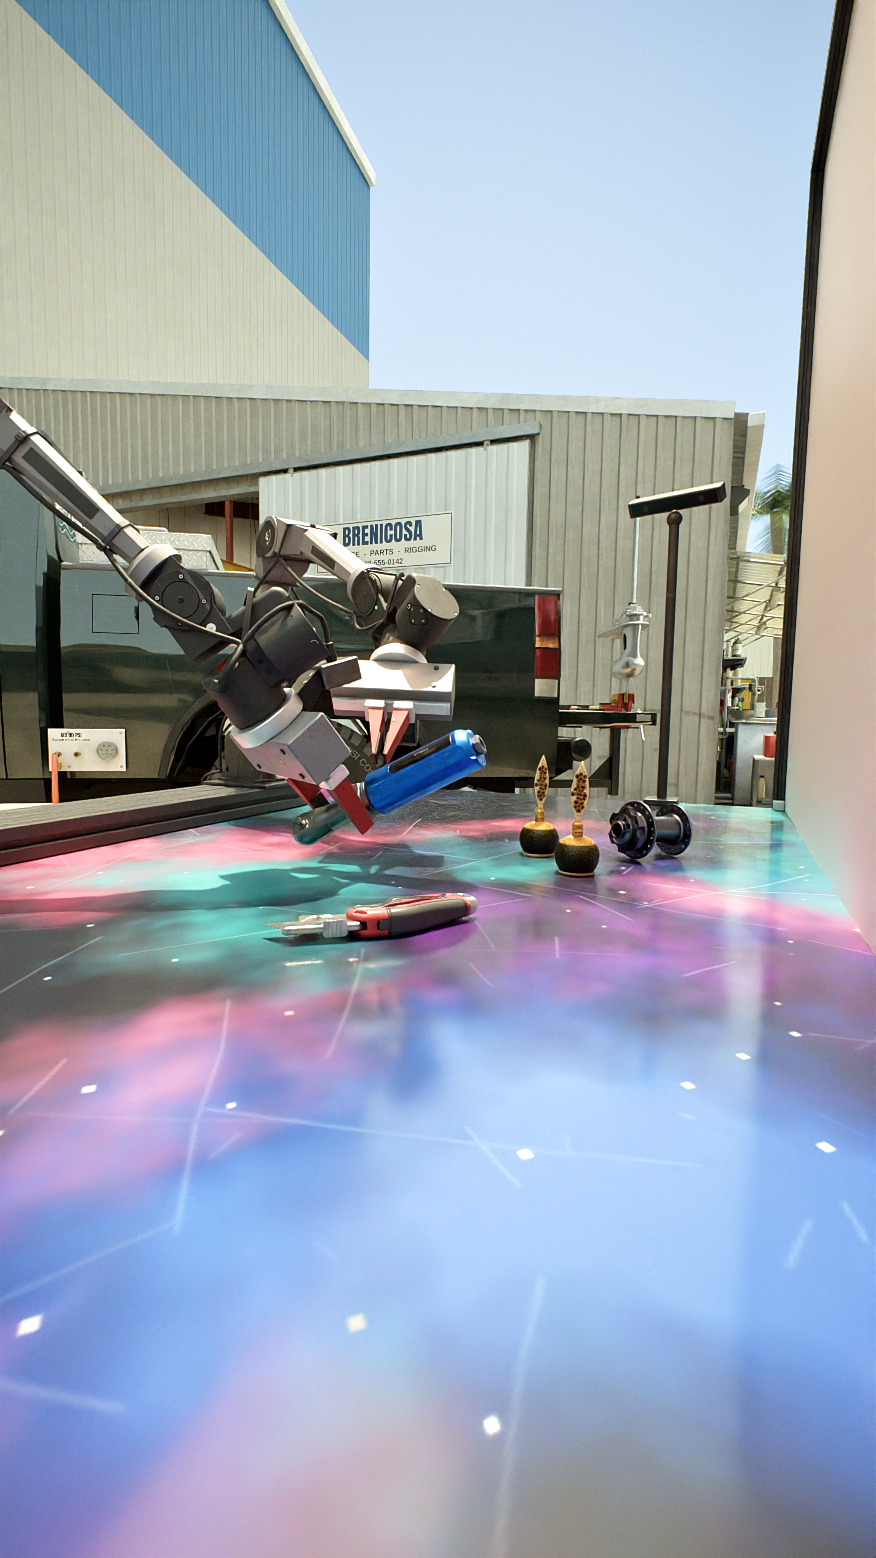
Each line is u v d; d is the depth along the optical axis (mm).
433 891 647
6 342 9950
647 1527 141
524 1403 166
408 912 513
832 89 1025
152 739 2888
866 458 625
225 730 4615
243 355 14737
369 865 755
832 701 750
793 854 851
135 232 11960
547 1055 336
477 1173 249
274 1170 249
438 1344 181
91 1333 183
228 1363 175
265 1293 196
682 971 451
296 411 7341
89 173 11077
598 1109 290
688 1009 392
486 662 3125
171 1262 206
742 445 6598
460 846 872
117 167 11559
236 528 14785
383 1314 190
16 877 678
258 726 625
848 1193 241
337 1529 139
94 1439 156
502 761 3202
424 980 429
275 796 1157
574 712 3441
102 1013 376
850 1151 264
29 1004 386
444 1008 388
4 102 9761
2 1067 318
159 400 8004
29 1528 139
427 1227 222
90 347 11252
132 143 11819
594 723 3467
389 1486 147
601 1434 159
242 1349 179
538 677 3177
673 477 6020
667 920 565
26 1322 186
